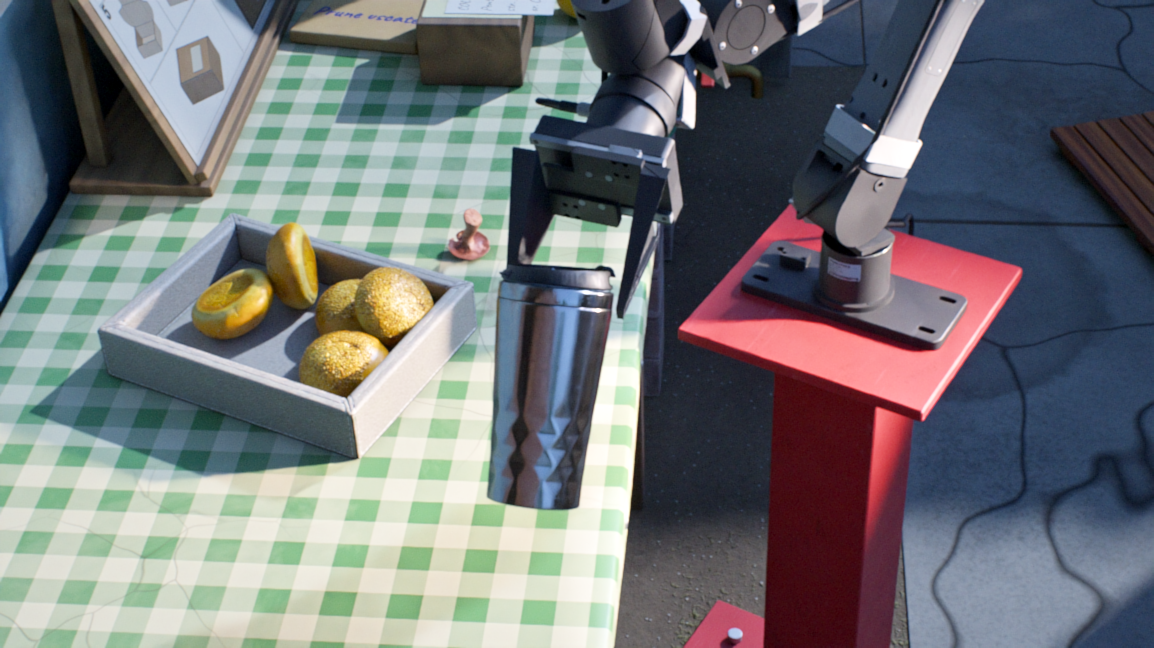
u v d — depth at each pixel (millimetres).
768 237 1685
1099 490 2503
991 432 2605
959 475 2536
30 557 1409
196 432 1519
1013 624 2315
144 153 1844
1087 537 2433
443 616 1346
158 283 1603
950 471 2543
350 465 1480
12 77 1723
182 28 1844
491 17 1914
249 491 1460
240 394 1508
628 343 1593
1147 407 2636
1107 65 3402
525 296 1219
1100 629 2304
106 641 1338
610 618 1341
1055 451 2569
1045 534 2440
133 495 1461
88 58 1765
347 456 1487
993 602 2346
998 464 2551
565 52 2002
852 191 1489
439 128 1886
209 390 1525
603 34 1270
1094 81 3358
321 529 1423
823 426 1642
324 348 1520
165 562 1400
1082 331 2779
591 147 1266
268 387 1486
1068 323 2796
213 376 1512
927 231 3001
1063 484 2515
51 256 1728
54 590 1381
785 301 1600
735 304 1607
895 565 1822
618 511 1427
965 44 3482
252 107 1932
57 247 1739
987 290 1610
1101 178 3035
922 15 1454
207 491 1462
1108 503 2482
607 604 1350
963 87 3357
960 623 2320
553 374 1220
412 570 1384
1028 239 2973
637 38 1272
